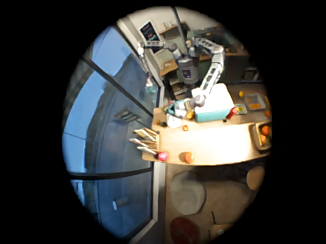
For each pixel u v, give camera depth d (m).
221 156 0.439
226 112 0.495
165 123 0.902
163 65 1.521
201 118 0.645
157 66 1.698
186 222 0.890
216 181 1.053
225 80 1.306
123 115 0.501
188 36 0.961
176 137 0.674
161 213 1.132
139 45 0.602
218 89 0.500
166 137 0.727
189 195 1.067
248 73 0.863
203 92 0.384
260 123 0.264
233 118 0.564
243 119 0.499
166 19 0.672
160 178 1.330
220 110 0.486
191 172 1.355
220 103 0.464
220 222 0.656
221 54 0.286
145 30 0.846
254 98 0.444
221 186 0.967
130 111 0.449
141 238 0.488
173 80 1.781
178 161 0.595
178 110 0.512
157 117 1.080
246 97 0.510
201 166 1.298
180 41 1.096
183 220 0.948
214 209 0.851
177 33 0.938
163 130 0.952
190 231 0.703
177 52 0.733
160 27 0.828
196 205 0.835
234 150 0.396
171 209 1.239
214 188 1.023
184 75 0.976
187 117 0.839
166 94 2.160
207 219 0.820
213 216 0.722
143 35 0.943
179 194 1.144
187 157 0.505
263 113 0.354
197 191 0.974
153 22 0.719
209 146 0.508
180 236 0.757
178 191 1.165
